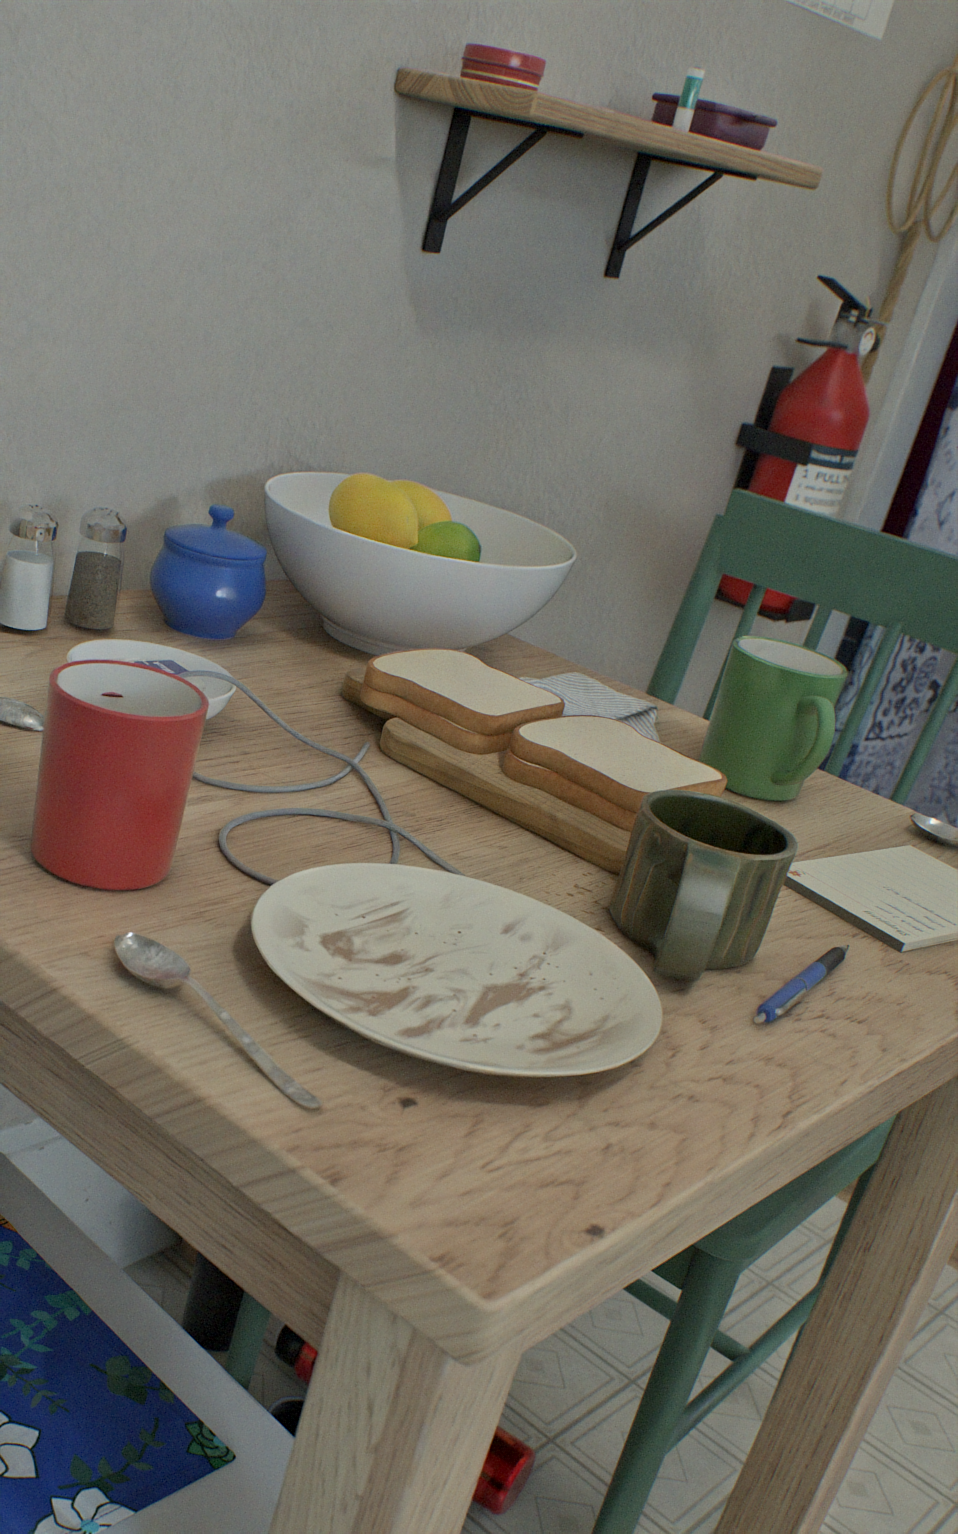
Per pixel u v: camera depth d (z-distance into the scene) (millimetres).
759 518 1527
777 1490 1285
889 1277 1186
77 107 1097
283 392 1349
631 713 1234
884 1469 1676
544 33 1378
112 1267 1019
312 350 1352
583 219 1523
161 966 752
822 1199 1371
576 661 1864
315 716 1119
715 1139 718
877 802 1191
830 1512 1604
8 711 992
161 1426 905
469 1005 772
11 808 886
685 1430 1363
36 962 741
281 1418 1524
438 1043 729
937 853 1116
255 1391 1599
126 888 818
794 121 1693
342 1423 675
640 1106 731
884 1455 1695
